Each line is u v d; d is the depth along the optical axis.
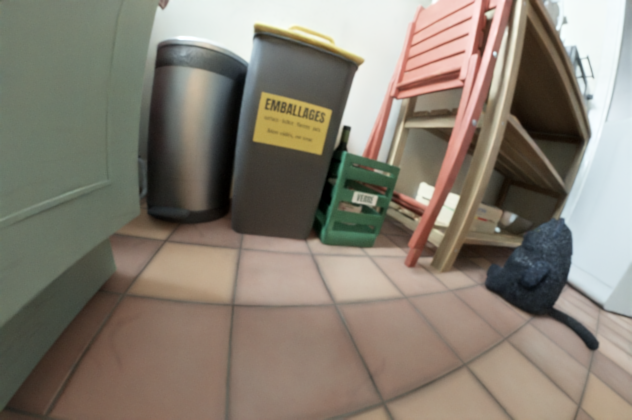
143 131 0.524
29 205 0.066
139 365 0.135
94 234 0.130
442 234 0.507
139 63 0.142
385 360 0.215
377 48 0.616
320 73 0.348
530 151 0.465
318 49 0.324
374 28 0.580
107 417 0.084
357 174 0.450
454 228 0.459
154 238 0.338
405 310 0.317
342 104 0.389
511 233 0.865
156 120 0.339
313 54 0.328
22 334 0.076
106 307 0.172
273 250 0.421
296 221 0.474
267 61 0.315
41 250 0.075
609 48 0.397
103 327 0.150
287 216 0.462
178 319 0.202
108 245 0.209
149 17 0.126
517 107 0.747
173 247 0.332
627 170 0.364
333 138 0.417
